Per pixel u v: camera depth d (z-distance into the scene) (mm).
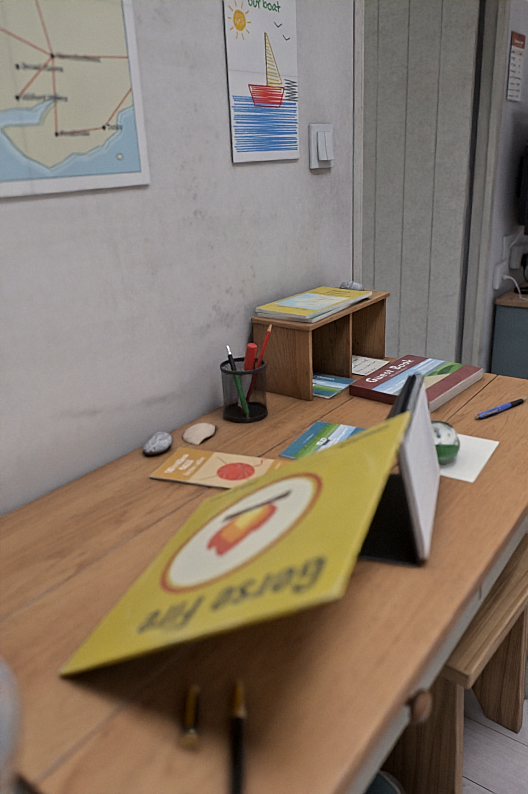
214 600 535
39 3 784
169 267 1051
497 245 2392
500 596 1095
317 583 458
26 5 771
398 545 752
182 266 1075
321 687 562
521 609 1089
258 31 1111
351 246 1518
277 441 1044
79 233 899
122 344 1001
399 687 558
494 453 968
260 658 597
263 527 627
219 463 972
